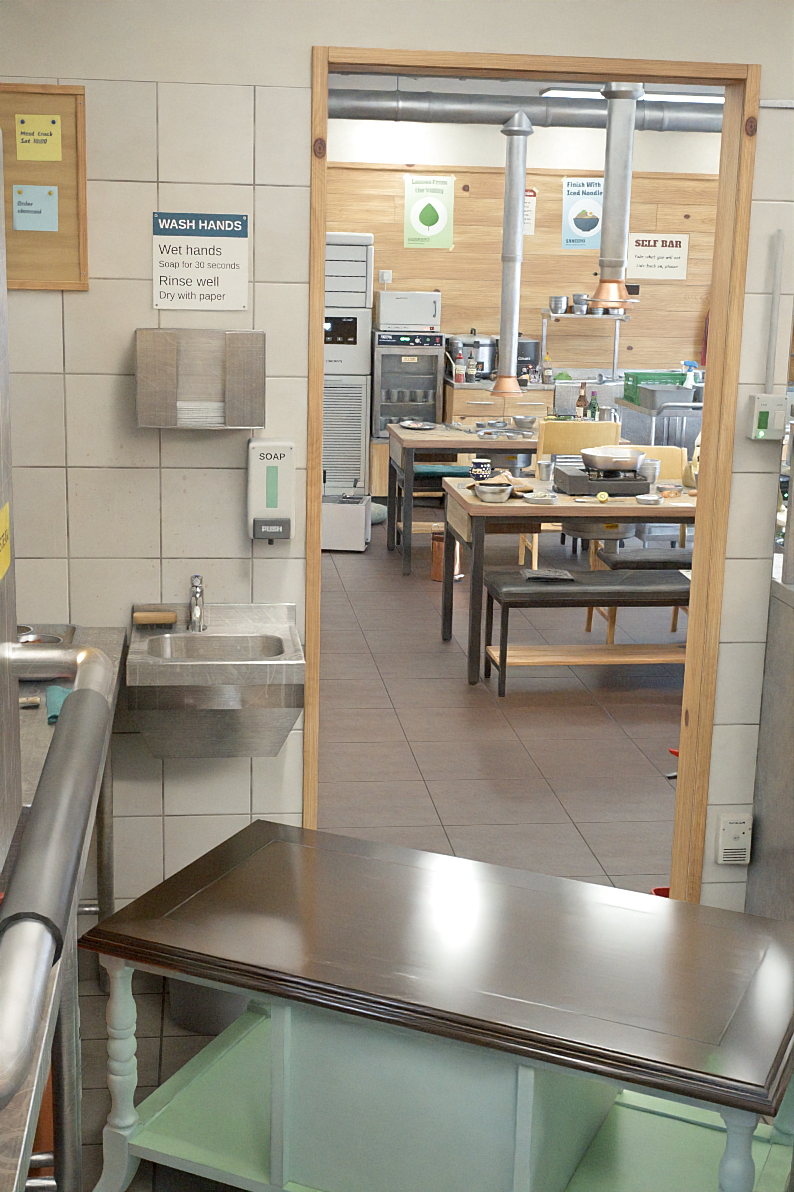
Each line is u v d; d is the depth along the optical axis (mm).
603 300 6068
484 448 7988
